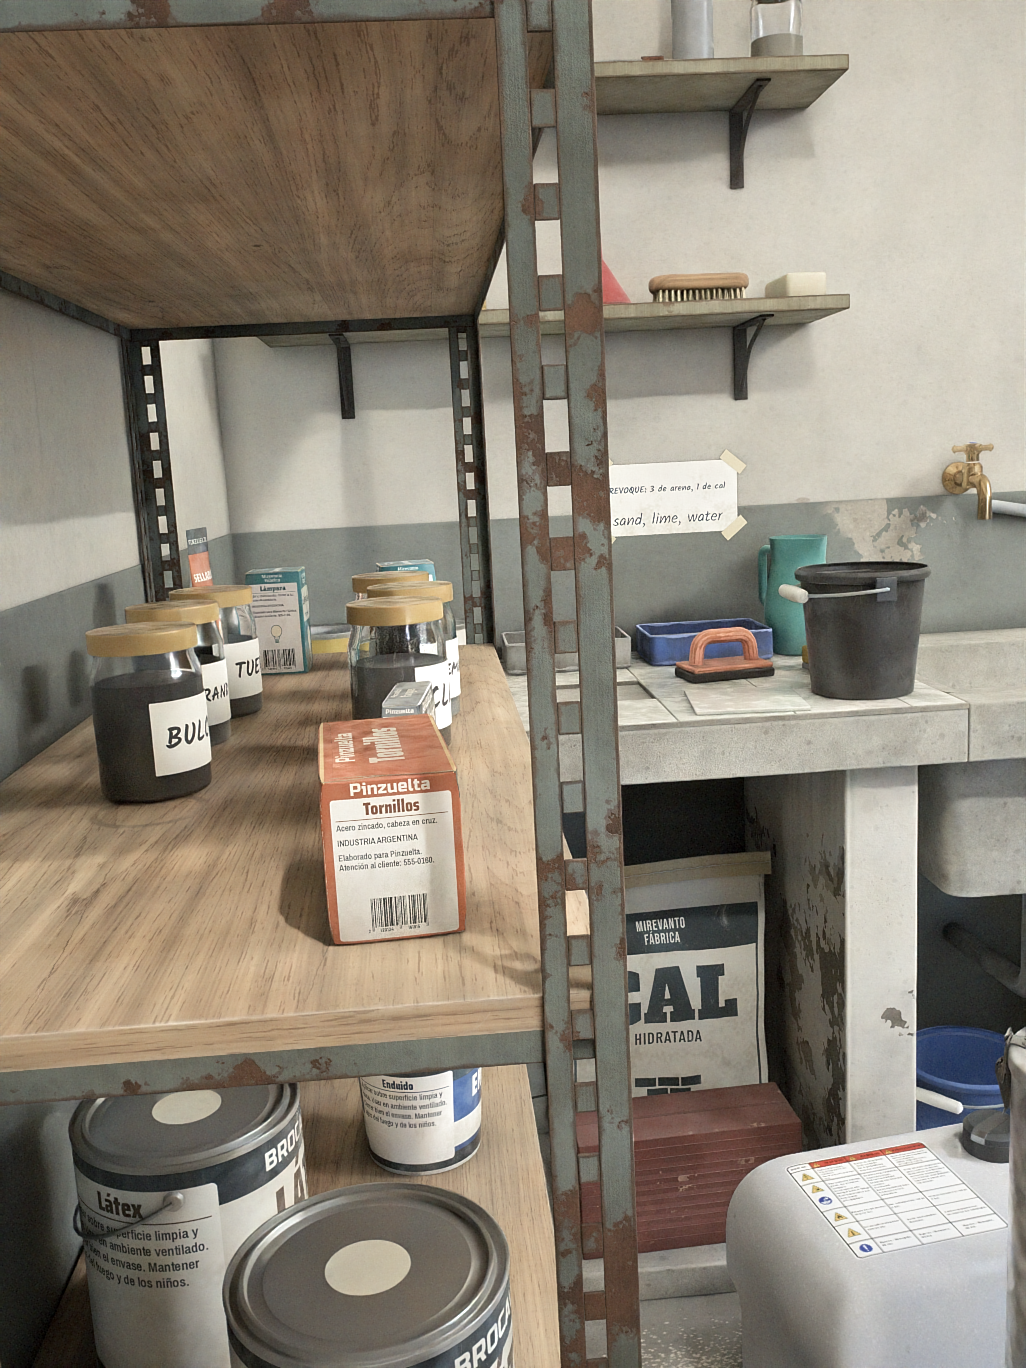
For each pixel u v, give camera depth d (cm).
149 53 49.5
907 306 206.1
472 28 48.5
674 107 195.2
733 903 193.6
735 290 193.1
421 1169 110.8
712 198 201.1
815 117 200.1
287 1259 70.7
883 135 201.3
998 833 169.3
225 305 123.4
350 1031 49.4
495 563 208.3
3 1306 86.1
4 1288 86.5
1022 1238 94.6
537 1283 95.7
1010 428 210.8
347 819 54.8
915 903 165.9
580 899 60.3
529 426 45.7
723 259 202.8
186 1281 82.1
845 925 165.9
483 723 102.3
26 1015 50.3
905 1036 169.0
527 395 45.5
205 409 188.4
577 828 217.1
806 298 185.0
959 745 158.3
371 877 55.4
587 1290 174.4
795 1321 127.8
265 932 58.1
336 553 206.2
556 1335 89.9
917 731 157.6
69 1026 49.1
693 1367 162.1
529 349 45.2
